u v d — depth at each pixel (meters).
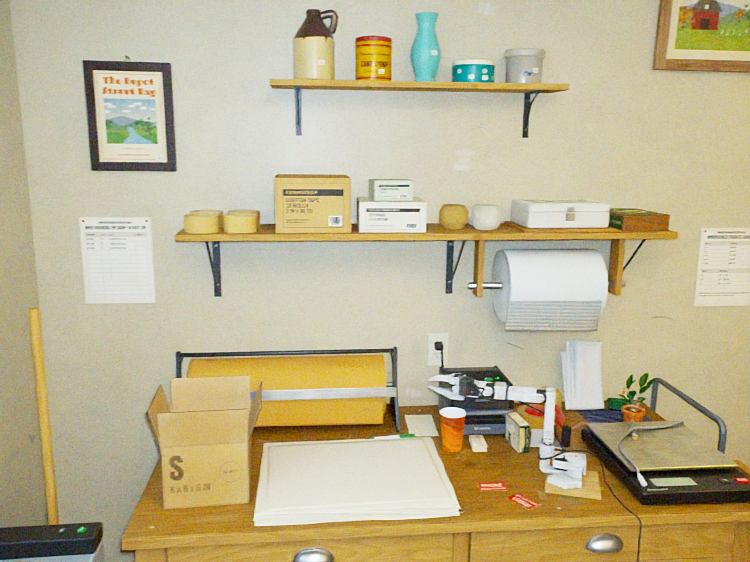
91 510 2.389
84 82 2.096
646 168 2.347
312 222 2.022
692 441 2.019
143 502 1.767
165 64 2.108
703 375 2.525
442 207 2.154
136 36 2.100
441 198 2.295
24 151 2.130
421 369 2.409
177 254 2.243
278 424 2.149
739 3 2.259
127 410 2.331
